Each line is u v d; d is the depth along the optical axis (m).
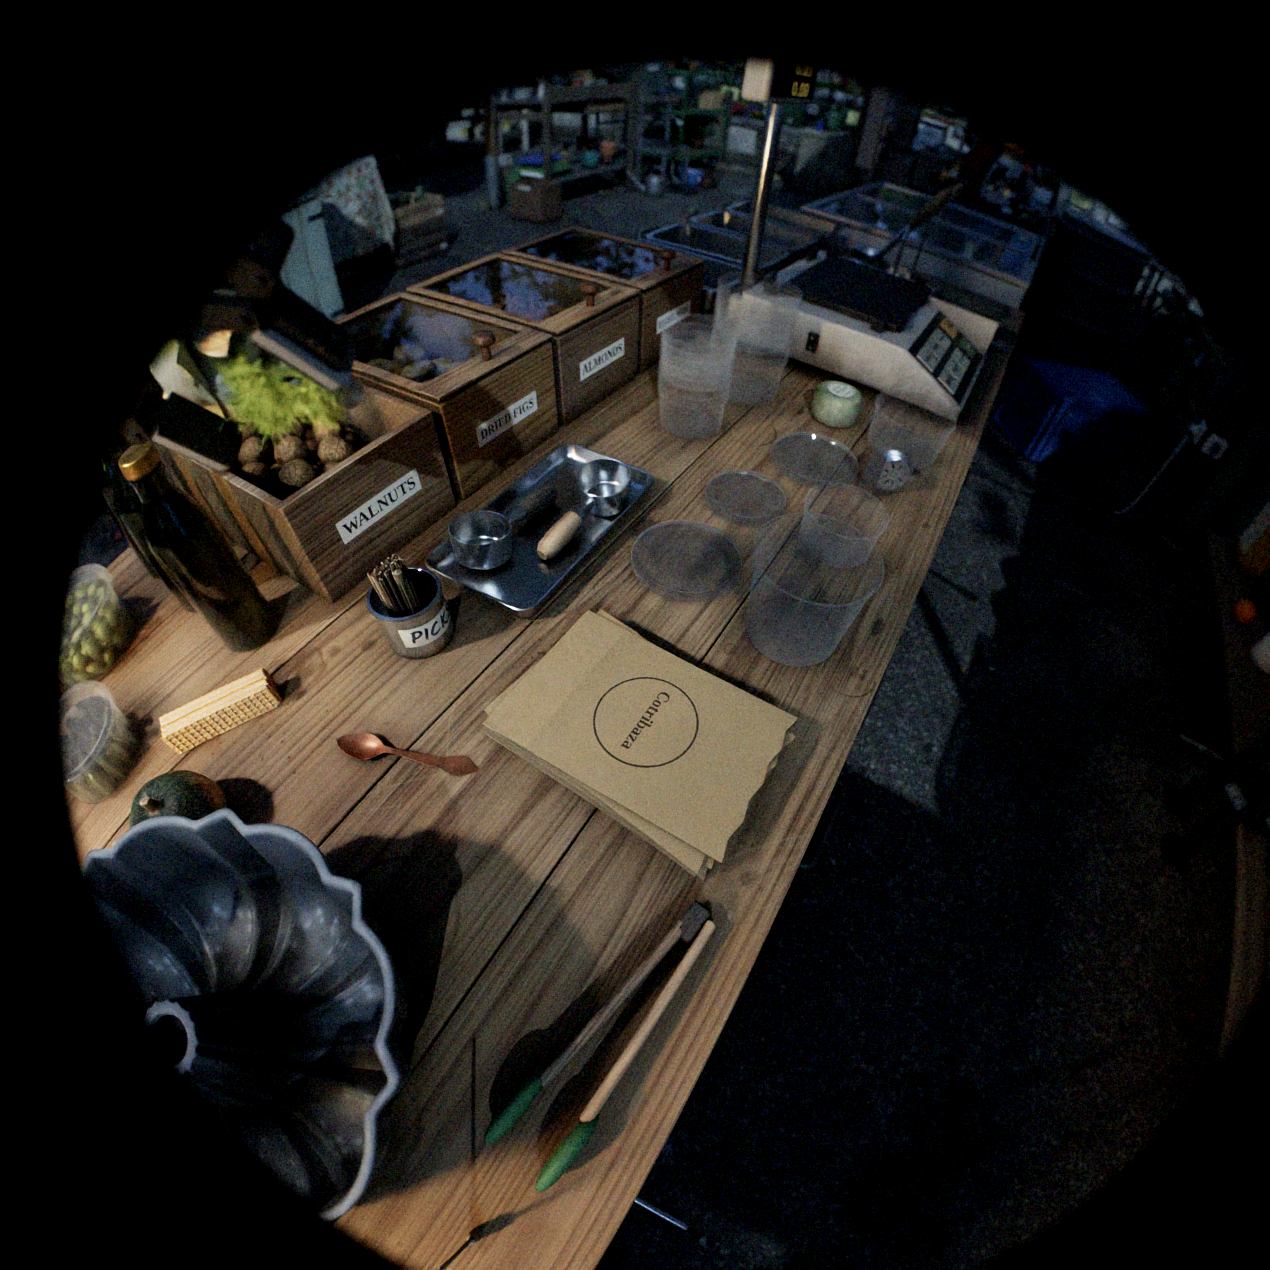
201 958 0.327
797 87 0.608
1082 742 1.593
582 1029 0.330
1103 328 3.022
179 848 0.304
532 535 0.581
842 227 1.211
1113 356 3.591
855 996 1.153
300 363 0.172
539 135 6.227
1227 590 1.712
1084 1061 1.104
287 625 0.490
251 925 0.340
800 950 1.196
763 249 1.051
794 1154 0.978
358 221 2.550
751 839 0.428
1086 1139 1.008
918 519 0.677
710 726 0.444
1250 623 1.632
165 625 0.475
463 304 0.631
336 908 0.347
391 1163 0.287
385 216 2.681
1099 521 2.273
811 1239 0.895
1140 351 3.826
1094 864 1.376
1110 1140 1.004
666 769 0.419
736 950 0.382
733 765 0.427
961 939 1.241
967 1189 0.954
